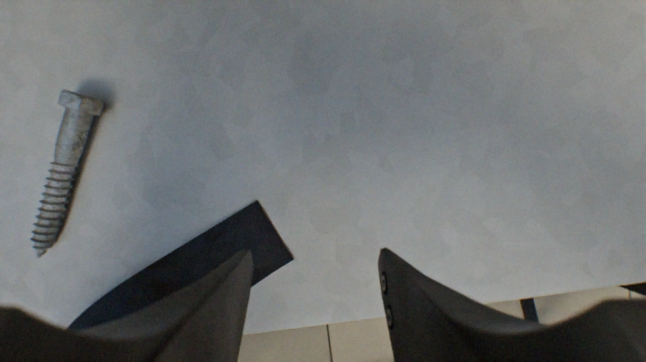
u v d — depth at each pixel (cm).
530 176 26.0
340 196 25.9
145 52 25.8
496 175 26.0
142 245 25.9
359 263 26.0
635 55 26.0
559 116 26.0
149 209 25.9
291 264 25.9
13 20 25.8
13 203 25.8
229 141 25.9
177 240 25.9
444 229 26.0
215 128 25.9
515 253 26.0
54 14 25.8
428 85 26.0
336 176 25.9
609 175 26.0
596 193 26.0
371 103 25.9
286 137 25.9
